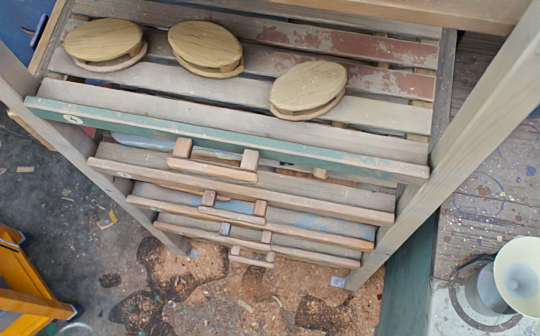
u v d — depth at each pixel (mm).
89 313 1824
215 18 790
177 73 757
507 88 454
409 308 1252
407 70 1021
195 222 1417
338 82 693
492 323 958
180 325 1800
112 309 1827
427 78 741
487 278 986
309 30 777
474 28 458
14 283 1649
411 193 800
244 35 777
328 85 692
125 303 1833
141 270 1874
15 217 1961
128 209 1289
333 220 1161
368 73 747
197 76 754
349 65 753
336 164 688
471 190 1052
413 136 718
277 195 912
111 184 1090
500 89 458
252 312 1807
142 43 757
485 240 1014
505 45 458
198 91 745
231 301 1822
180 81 752
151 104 740
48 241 1923
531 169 1064
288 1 475
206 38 725
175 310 1819
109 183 1081
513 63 427
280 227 1137
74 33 735
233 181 948
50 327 1811
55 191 1992
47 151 2055
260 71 754
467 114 546
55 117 742
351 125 981
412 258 1326
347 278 1748
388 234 999
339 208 900
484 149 574
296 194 935
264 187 942
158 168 962
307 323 1789
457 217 1033
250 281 1846
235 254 1372
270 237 1142
